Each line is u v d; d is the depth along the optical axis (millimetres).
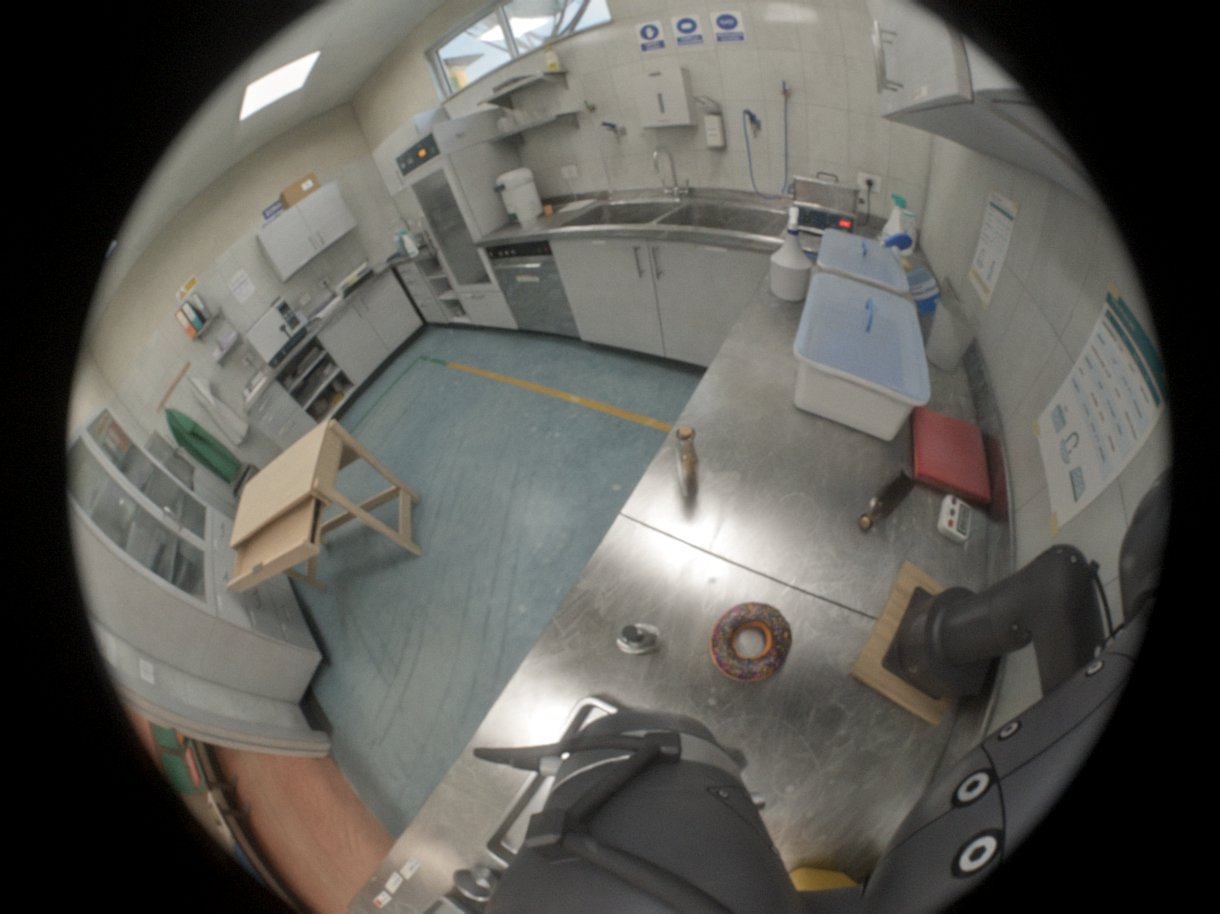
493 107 1348
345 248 2321
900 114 280
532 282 1961
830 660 345
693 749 90
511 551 1541
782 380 625
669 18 595
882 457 487
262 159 951
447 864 219
